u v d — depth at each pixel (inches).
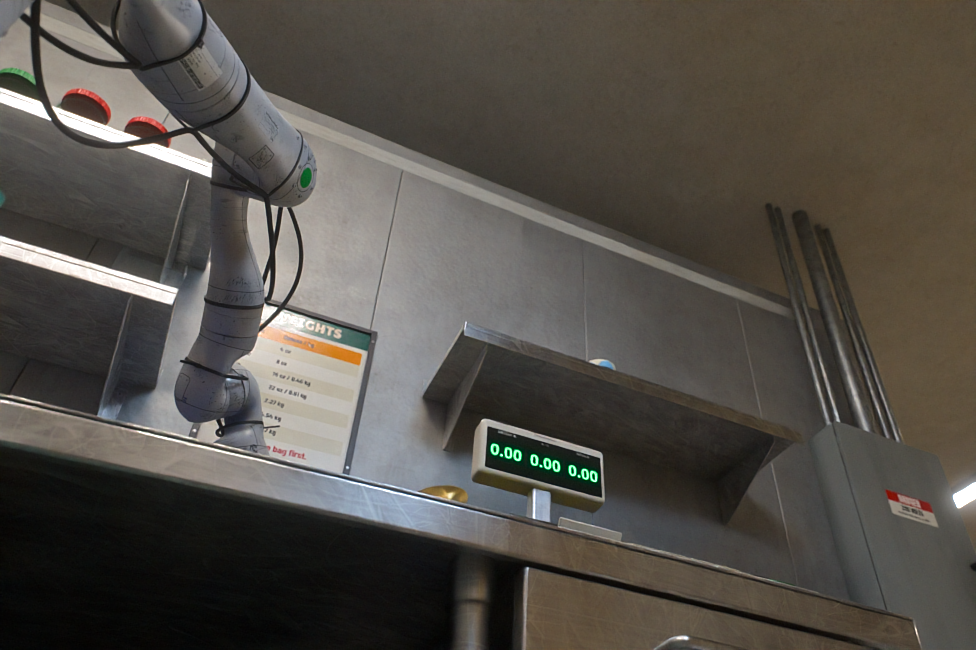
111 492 27.26
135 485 26.97
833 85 101.82
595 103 103.31
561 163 109.99
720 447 74.32
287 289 69.16
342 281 72.51
